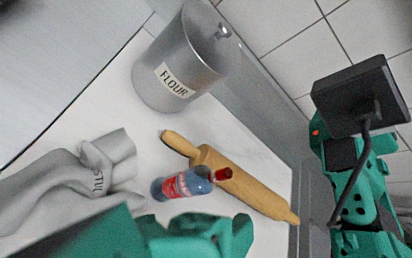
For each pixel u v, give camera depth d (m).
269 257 0.508
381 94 0.142
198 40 0.308
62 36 0.346
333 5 0.421
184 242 0.074
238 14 0.475
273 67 0.544
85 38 0.370
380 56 0.145
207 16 0.339
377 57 0.146
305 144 0.684
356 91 0.146
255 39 0.505
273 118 0.638
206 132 0.492
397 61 0.469
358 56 0.475
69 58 0.343
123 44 0.416
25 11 0.328
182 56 0.313
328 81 0.159
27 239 0.257
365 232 0.161
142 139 0.383
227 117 0.559
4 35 0.303
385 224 0.170
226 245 0.101
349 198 0.177
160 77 0.353
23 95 0.292
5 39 0.302
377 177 0.190
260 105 0.614
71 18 0.365
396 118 0.146
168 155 0.408
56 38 0.340
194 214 0.101
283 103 0.588
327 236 0.726
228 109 0.574
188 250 0.073
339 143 0.198
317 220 0.707
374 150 0.221
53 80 0.319
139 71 0.382
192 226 0.087
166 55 0.330
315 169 0.763
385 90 0.140
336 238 0.168
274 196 0.494
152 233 0.079
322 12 0.433
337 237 0.167
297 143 0.690
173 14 0.489
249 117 0.626
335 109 0.158
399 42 0.445
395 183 0.745
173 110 0.426
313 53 0.494
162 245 0.073
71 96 0.328
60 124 0.307
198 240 0.075
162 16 0.499
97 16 0.397
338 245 0.167
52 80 0.318
